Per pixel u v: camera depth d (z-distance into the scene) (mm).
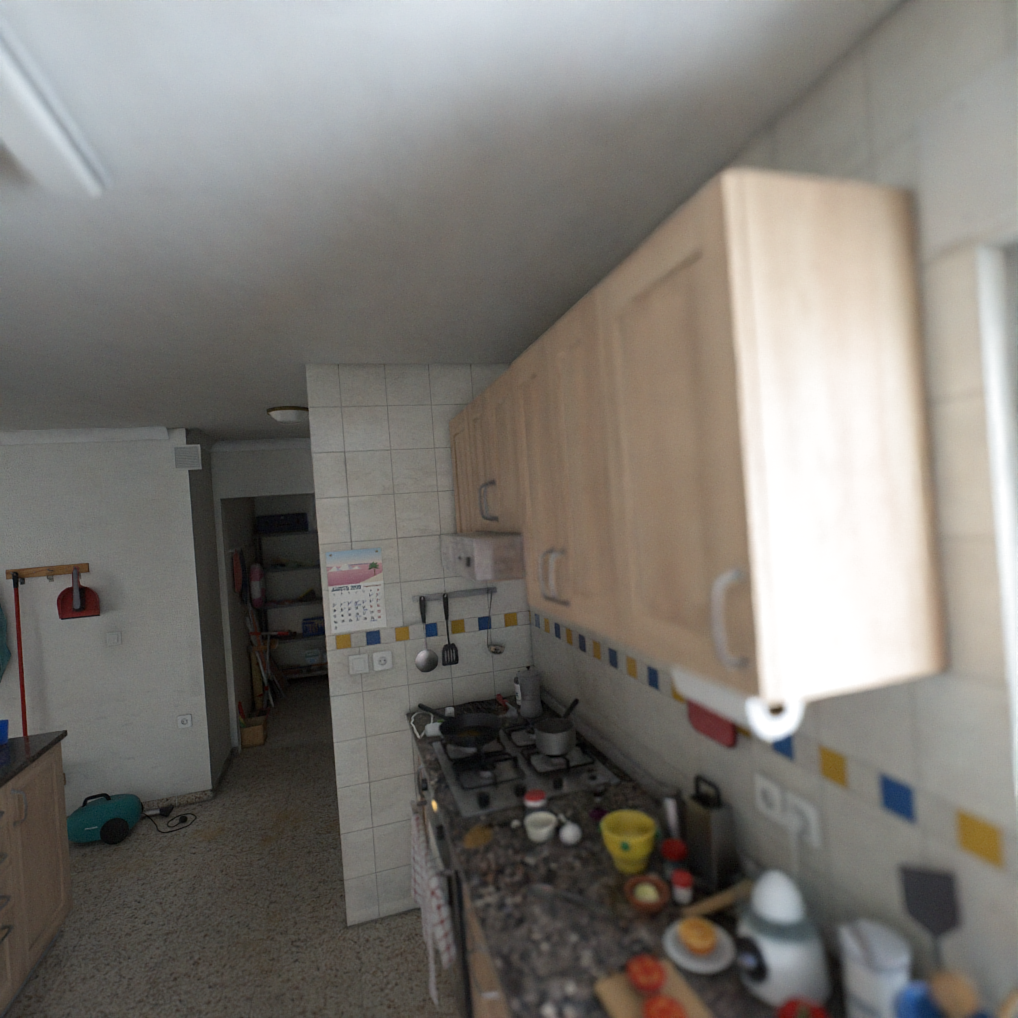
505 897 1327
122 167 1113
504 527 1928
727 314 790
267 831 3414
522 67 936
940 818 896
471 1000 1670
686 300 881
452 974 1829
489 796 1791
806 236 808
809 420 802
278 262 1561
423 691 2667
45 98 888
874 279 840
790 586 787
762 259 786
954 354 827
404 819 2630
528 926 1230
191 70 892
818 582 800
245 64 888
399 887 2617
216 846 3292
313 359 2502
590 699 2174
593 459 1230
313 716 5400
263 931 2570
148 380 2640
